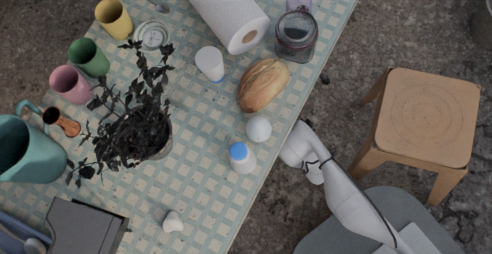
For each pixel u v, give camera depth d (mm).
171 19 1248
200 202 1092
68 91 1110
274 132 1123
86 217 941
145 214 1097
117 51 1237
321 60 1166
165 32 1224
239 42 1130
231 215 1075
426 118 1387
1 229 1112
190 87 1183
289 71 1133
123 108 1185
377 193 1465
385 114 1404
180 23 1242
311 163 1295
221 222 1073
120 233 1003
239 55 1195
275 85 1083
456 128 1368
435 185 1517
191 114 1160
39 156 1021
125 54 1232
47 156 1054
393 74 1439
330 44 1177
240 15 1087
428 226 1420
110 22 1248
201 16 1174
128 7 1274
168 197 1104
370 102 1860
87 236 939
